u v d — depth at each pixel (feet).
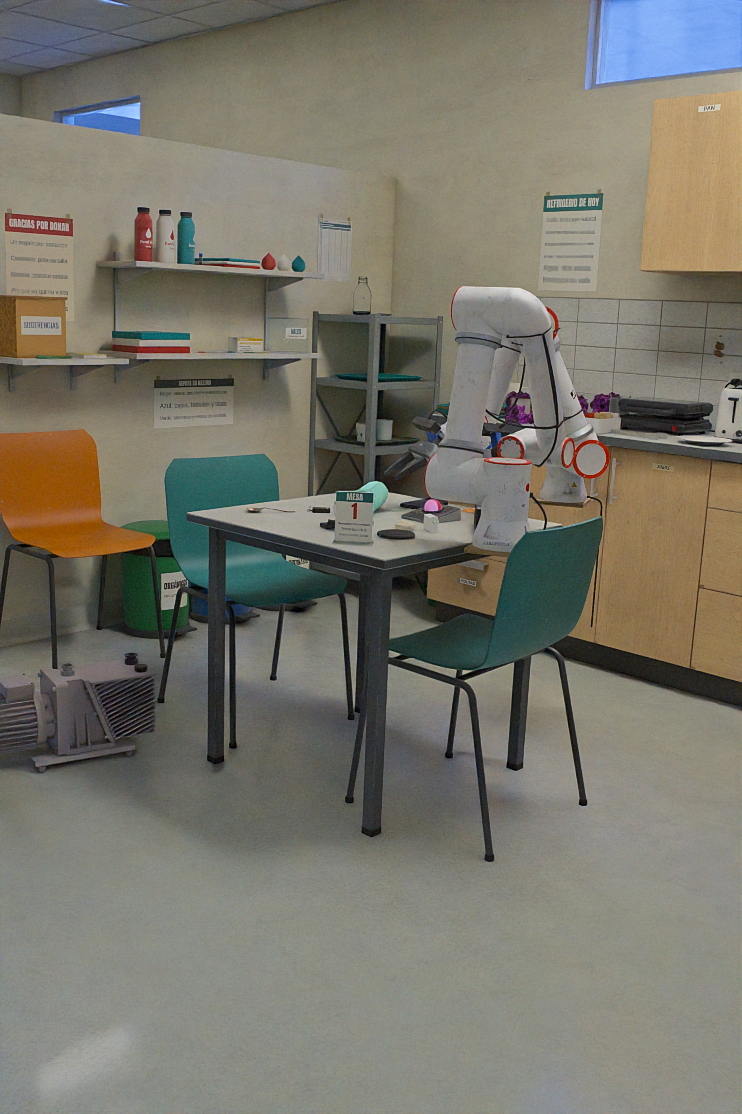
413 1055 6.515
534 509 14.173
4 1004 6.821
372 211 17.275
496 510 8.772
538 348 8.890
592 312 15.348
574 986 7.259
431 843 9.178
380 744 9.101
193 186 14.814
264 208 15.742
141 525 14.485
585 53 14.900
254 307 15.938
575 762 9.968
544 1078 6.353
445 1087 6.249
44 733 10.253
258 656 13.939
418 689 12.949
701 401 14.391
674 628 12.992
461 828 9.469
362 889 8.398
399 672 13.536
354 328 17.452
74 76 23.330
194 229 14.168
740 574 12.324
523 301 8.750
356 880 8.529
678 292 14.433
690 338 14.381
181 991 7.041
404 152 17.332
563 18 15.059
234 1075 6.278
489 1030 6.774
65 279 13.705
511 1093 6.218
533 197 15.790
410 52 16.984
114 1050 6.445
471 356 8.961
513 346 10.905
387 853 8.978
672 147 13.170
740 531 12.257
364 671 11.967
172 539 11.711
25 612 14.148
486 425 10.134
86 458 14.146
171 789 10.004
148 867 8.593
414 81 17.005
